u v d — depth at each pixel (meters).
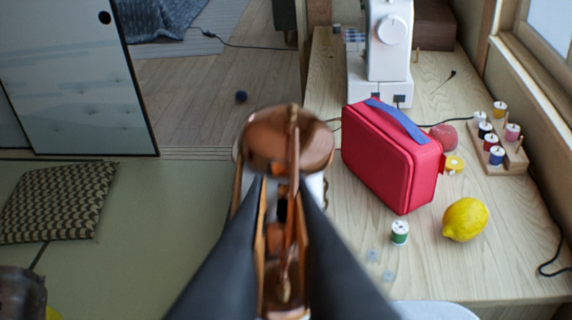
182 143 2.277
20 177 2.136
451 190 0.815
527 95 0.842
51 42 1.802
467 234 0.671
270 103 2.552
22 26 1.757
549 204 0.774
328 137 0.179
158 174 2.072
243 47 3.296
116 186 2.018
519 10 1.000
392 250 0.709
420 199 0.751
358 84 1.028
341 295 0.075
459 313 0.514
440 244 0.709
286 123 0.176
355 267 0.086
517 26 1.022
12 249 1.701
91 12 1.693
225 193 1.924
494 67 1.095
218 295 0.075
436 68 1.248
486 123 0.899
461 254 0.686
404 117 0.742
